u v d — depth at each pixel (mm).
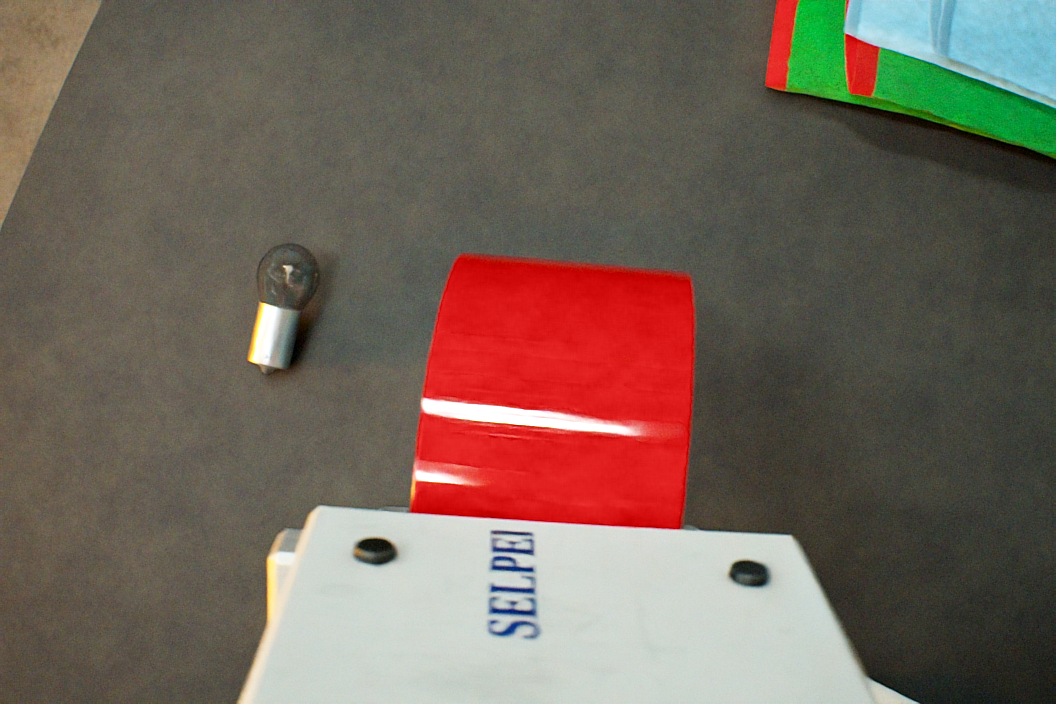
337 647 143
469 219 438
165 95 439
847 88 431
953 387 438
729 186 442
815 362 438
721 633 153
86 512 425
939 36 423
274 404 430
